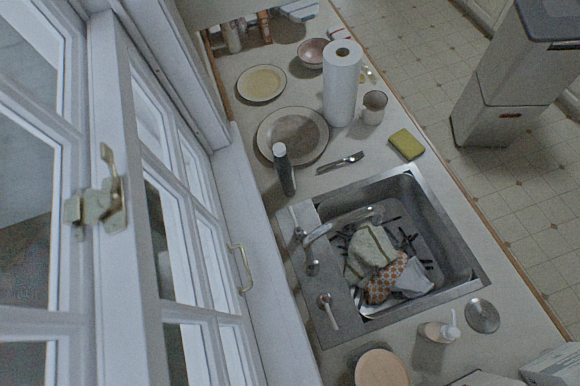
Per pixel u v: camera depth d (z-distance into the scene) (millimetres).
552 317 761
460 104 1945
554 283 1602
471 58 2366
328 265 876
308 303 835
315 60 1252
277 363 573
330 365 766
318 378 557
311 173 1021
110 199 280
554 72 1403
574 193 1806
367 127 1081
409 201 1059
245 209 725
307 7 1252
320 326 806
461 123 1924
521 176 1888
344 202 1032
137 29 484
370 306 972
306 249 648
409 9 2702
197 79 607
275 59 1289
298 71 1242
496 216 1793
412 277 975
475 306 784
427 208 958
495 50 1544
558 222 1740
